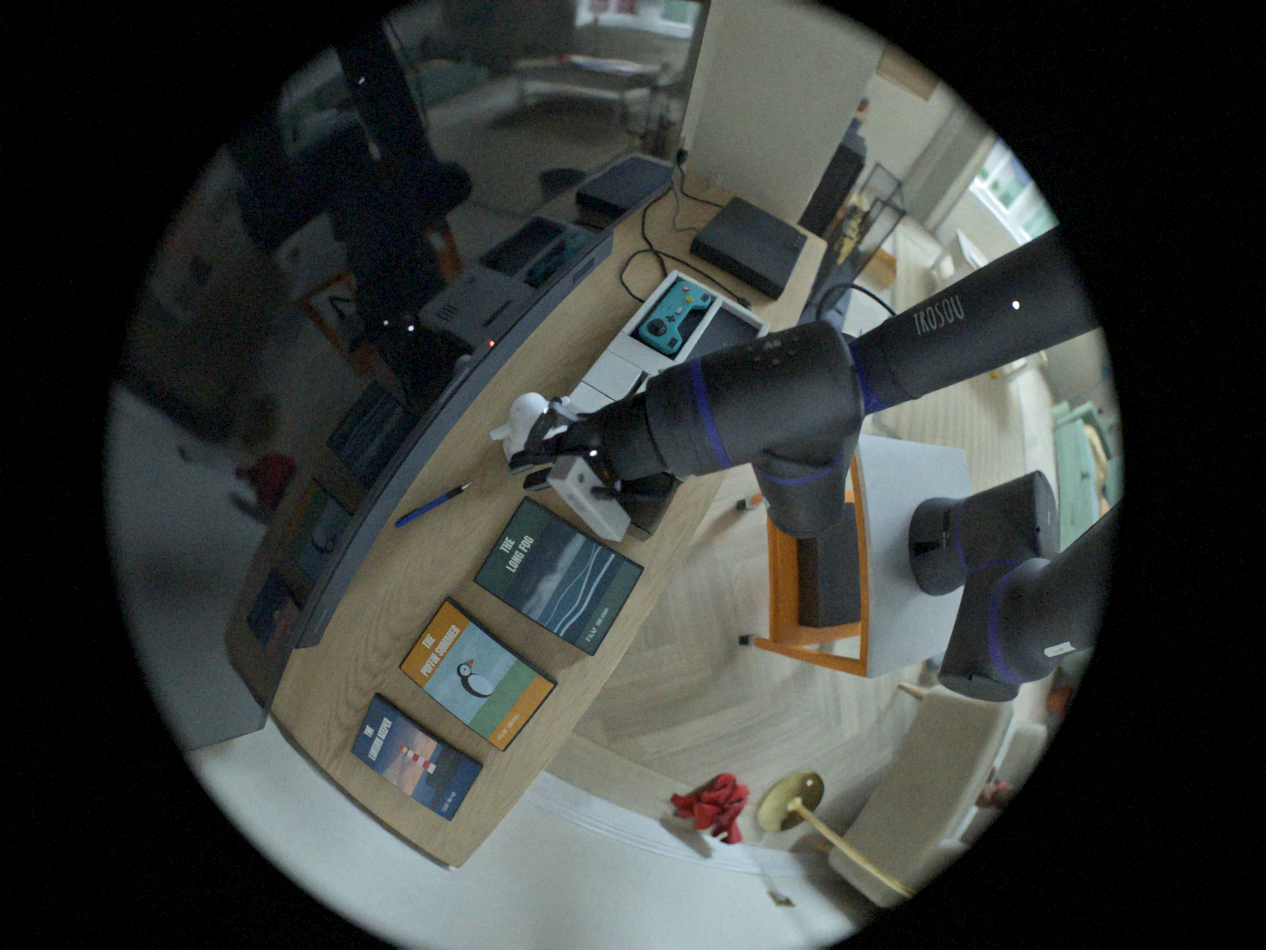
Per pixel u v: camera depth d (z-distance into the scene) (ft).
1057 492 4.625
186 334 0.248
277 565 0.681
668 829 2.631
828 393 0.755
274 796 0.723
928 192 5.622
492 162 0.636
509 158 0.667
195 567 0.397
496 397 1.812
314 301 0.485
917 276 5.640
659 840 2.353
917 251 6.076
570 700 1.445
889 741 3.044
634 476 1.106
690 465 0.970
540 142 0.701
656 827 2.602
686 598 3.479
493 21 0.282
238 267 0.288
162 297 0.169
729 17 1.044
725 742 3.067
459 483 1.676
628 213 1.422
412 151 0.443
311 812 0.833
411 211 0.557
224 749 0.675
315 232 0.393
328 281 0.488
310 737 1.193
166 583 0.309
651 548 1.664
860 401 0.745
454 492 1.629
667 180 1.497
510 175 0.717
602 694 3.159
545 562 1.566
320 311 0.512
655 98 0.886
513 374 1.855
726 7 0.955
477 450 1.727
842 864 1.789
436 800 1.175
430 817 1.167
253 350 0.405
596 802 2.698
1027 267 0.354
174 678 0.305
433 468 1.685
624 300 2.048
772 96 1.604
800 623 2.738
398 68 0.260
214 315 0.289
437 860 1.108
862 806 2.745
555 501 1.690
